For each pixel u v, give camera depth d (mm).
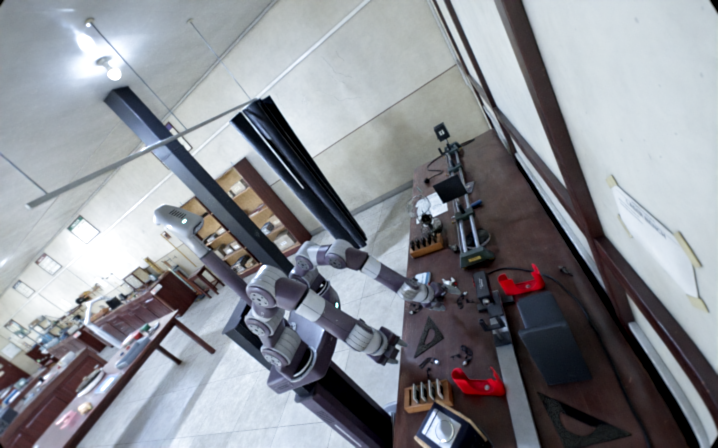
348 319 775
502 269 1220
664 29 208
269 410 2668
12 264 6703
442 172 2270
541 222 1292
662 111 256
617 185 440
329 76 3973
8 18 1445
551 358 756
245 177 4717
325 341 1074
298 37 3786
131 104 2979
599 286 1084
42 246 7276
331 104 4172
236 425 2772
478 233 1445
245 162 4854
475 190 1802
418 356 1136
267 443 2390
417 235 1797
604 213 575
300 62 3945
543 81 516
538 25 446
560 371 777
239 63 4100
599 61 320
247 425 2686
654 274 465
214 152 4971
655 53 230
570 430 721
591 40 316
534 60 502
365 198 4904
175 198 5710
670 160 278
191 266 6762
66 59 2070
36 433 4505
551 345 731
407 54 3661
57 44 1888
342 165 4656
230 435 2716
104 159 4598
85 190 5435
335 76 3959
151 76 3193
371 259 1052
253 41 3912
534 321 753
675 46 206
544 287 1049
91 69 2370
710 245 278
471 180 1922
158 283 6430
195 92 4454
